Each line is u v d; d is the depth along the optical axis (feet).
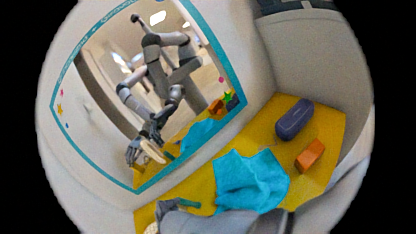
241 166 0.801
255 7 0.770
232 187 0.659
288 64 0.902
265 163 0.752
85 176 0.508
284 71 1.023
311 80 0.734
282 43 0.774
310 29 0.369
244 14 0.763
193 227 0.198
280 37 0.737
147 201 0.982
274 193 0.509
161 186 0.996
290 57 0.814
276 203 0.455
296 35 0.558
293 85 1.027
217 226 0.185
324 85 0.592
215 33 0.741
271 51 0.983
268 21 0.681
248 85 1.064
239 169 0.799
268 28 0.766
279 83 1.227
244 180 0.648
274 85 1.285
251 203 0.484
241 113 1.139
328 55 0.364
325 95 0.633
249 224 0.164
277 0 0.483
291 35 0.607
